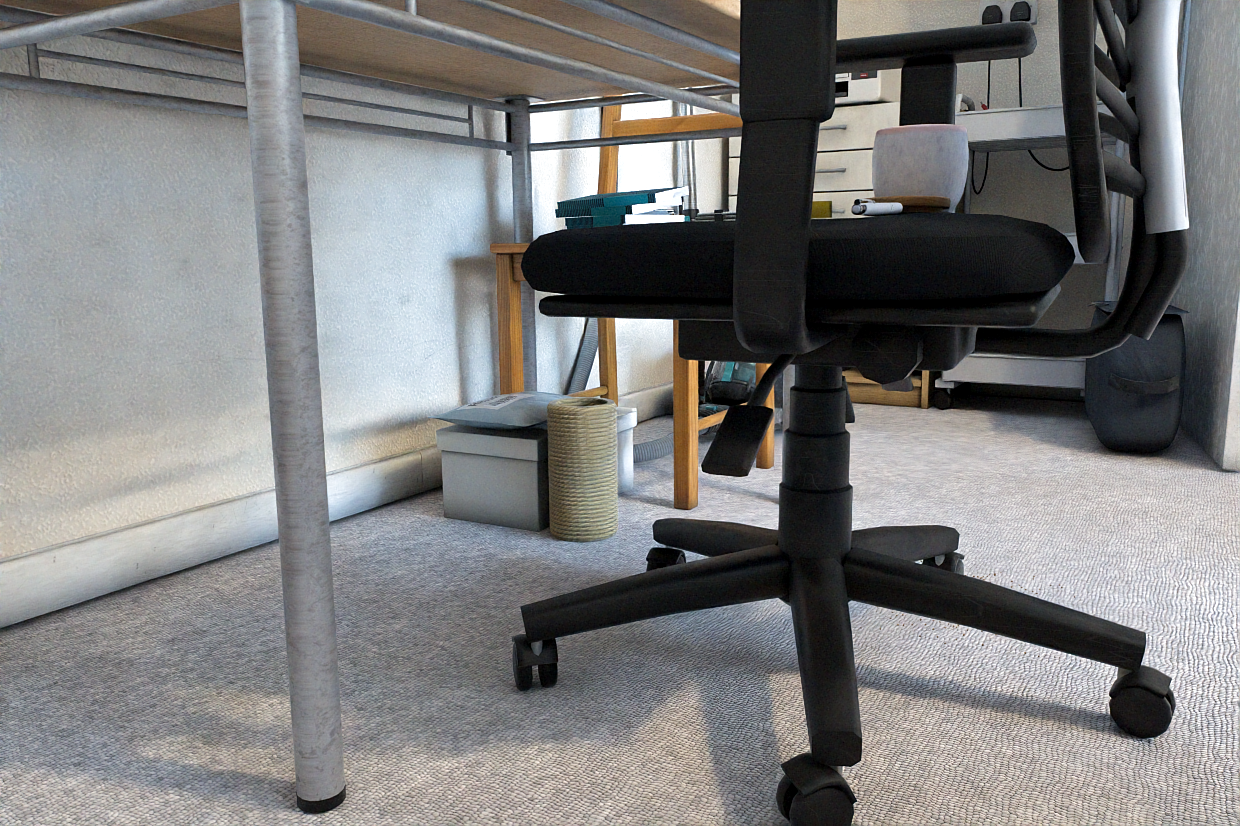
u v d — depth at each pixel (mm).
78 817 783
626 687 997
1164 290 810
